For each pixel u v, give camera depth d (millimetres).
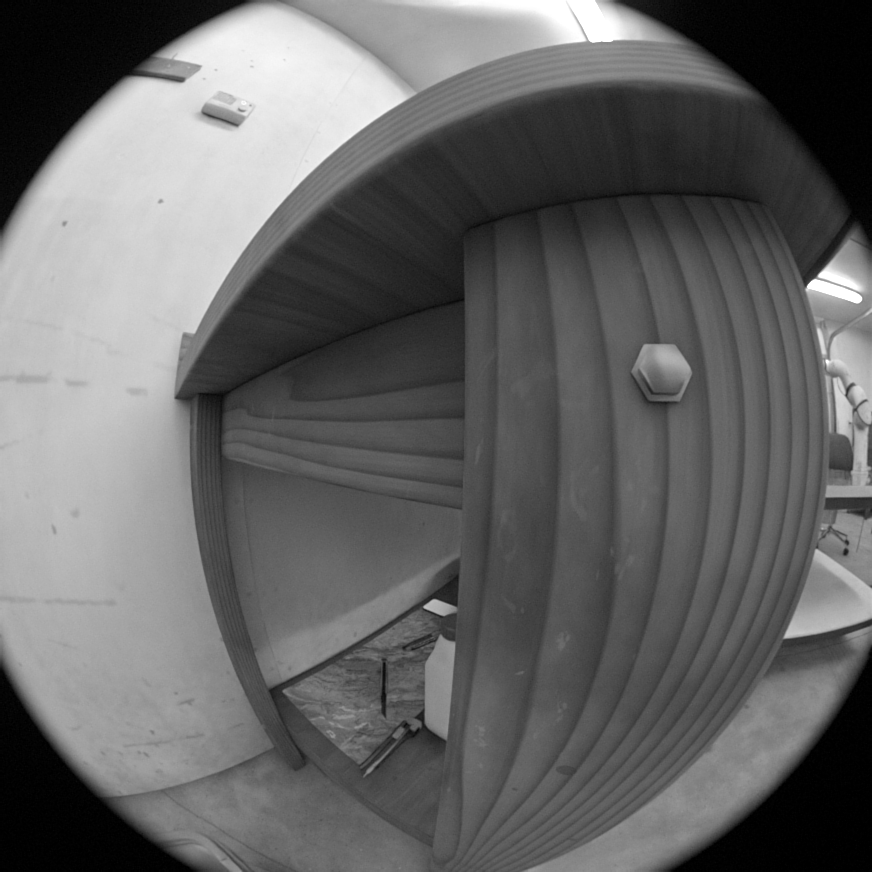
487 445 61
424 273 89
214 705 300
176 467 330
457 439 109
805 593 312
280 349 166
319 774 330
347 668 533
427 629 723
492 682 60
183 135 154
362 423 141
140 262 219
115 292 198
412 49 373
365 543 689
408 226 63
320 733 327
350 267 83
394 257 79
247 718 350
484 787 58
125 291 213
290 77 239
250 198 347
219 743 267
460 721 65
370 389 137
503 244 57
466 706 64
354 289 99
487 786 57
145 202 177
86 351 179
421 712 416
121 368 238
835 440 662
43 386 118
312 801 243
